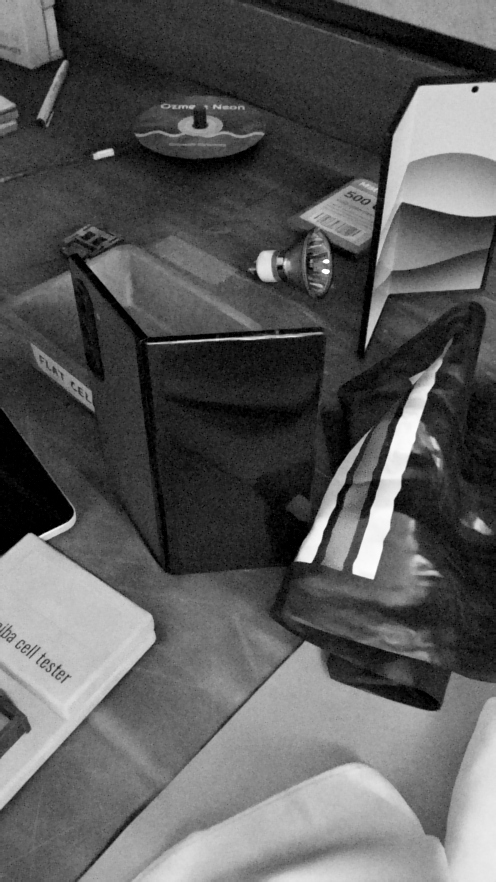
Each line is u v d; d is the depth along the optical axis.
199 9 0.807
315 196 0.712
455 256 0.594
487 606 0.430
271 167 0.746
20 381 0.554
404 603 0.398
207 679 0.408
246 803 0.367
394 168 0.492
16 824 0.362
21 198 0.710
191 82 0.864
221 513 0.415
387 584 0.401
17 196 0.712
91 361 0.405
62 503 0.473
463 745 0.384
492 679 0.400
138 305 0.600
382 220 0.499
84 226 0.681
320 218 0.674
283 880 0.319
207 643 0.422
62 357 0.502
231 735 0.388
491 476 0.487
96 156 0.749
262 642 0.422
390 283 0.605
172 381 0.350
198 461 0.387
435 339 0.487
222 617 0.432
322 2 0.740
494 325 0.594
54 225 0.682
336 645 0.408
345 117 0.761
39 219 0.688
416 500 0.412
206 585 0.445
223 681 0.407
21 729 0.373
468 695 0.401
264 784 0.372
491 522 0.465
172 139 0.753
